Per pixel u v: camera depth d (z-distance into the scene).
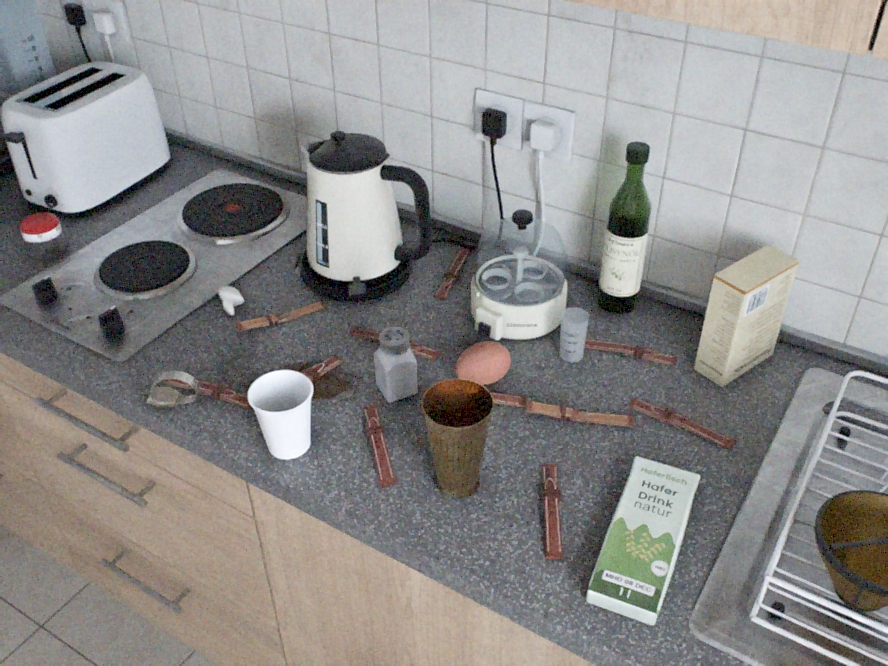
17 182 1.702
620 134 1.281
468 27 1.321
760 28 0.784
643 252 1.297
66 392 1.396
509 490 1.085
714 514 1.053
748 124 1.172
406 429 1.169
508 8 1.269
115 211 1.614
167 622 1.743
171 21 1.659
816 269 1.231
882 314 1.214
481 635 1.114
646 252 1.367
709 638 0.920
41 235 1.463
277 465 1.120
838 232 1.185
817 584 0.979
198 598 1.580
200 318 1.361
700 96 1.186
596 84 1.259
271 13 1.515
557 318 1.312
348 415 1.190
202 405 1.208
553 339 1.313
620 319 1.350
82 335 1.322
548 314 1.289
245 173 1.722
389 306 1.381
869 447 1.119
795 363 1.266
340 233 1.336
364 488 1.089
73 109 1.511
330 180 1.293
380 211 1.338
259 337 1.323
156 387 1.218
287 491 1.101
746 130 1.178
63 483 1.634
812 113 1.120
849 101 1.088
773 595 0.969
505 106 1.350
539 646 1.054
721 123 1.191
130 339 1.314
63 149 1.512
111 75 1.633
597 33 1.217
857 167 1.126
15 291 1.412
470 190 1.490
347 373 1.257
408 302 1.388
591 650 0.930
